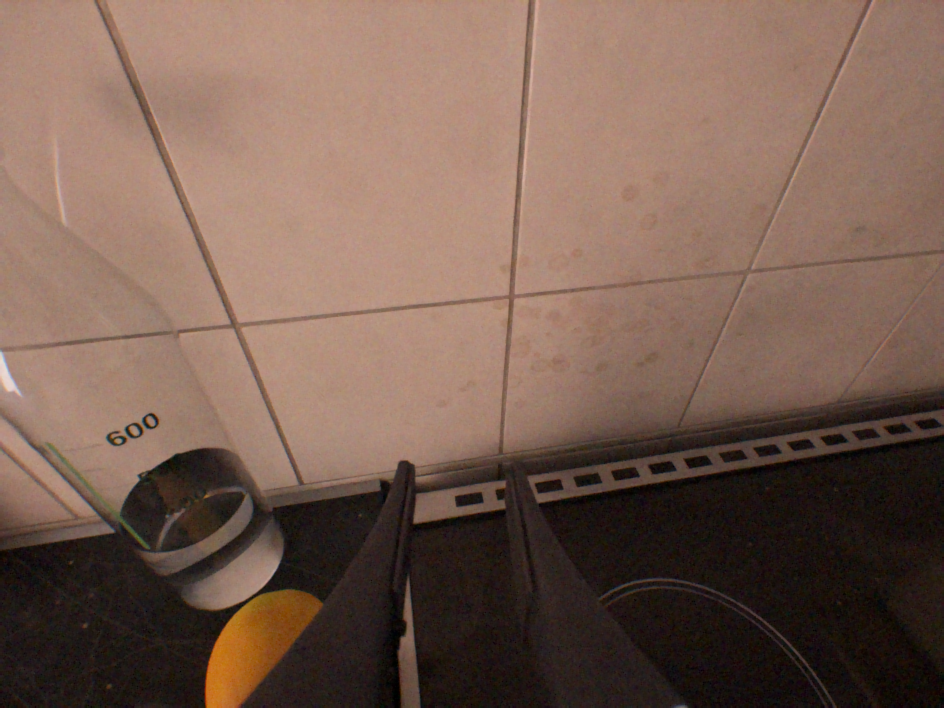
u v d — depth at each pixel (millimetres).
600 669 77
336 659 78
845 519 342
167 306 246
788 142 250
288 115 199
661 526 338
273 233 231
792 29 213
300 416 315
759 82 226
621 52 206
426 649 279
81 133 190
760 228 284
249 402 299
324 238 237
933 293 353
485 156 225
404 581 104
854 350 382
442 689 265
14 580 322
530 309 292
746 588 306
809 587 307
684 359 350
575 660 79
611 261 279
